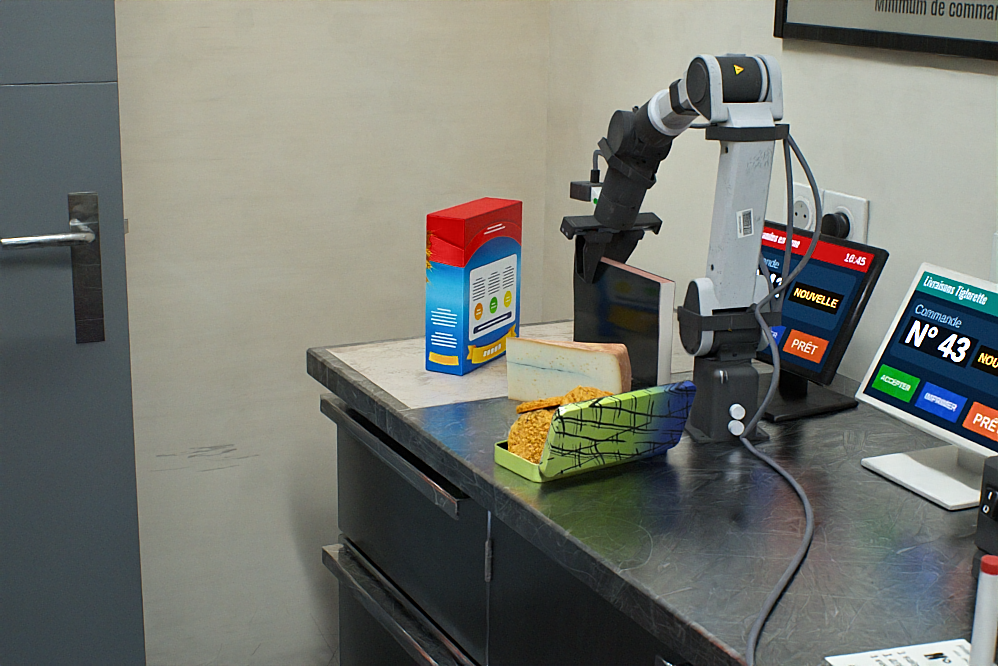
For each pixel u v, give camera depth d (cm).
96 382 222.6
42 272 215.1
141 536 248.1
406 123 252.5
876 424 176.6
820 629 122.7
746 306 168.9
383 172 252.7
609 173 190.8
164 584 252.2
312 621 267.5
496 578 165.8
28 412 219.2
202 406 247.6
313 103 243.9
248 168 241.4
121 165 216.3
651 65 232.8
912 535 142.9
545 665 157.1
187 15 230.7
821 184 198.7
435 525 180.4
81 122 212.3
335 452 261.4
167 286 239.8
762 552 138.3
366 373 193.1
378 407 182.6
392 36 247.5
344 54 244.3
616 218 192.4
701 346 167.6
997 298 154.0
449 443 166.9
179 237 238.8
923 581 132.4
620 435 157.2
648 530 143.1
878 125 187.4
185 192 237.4
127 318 222.2
